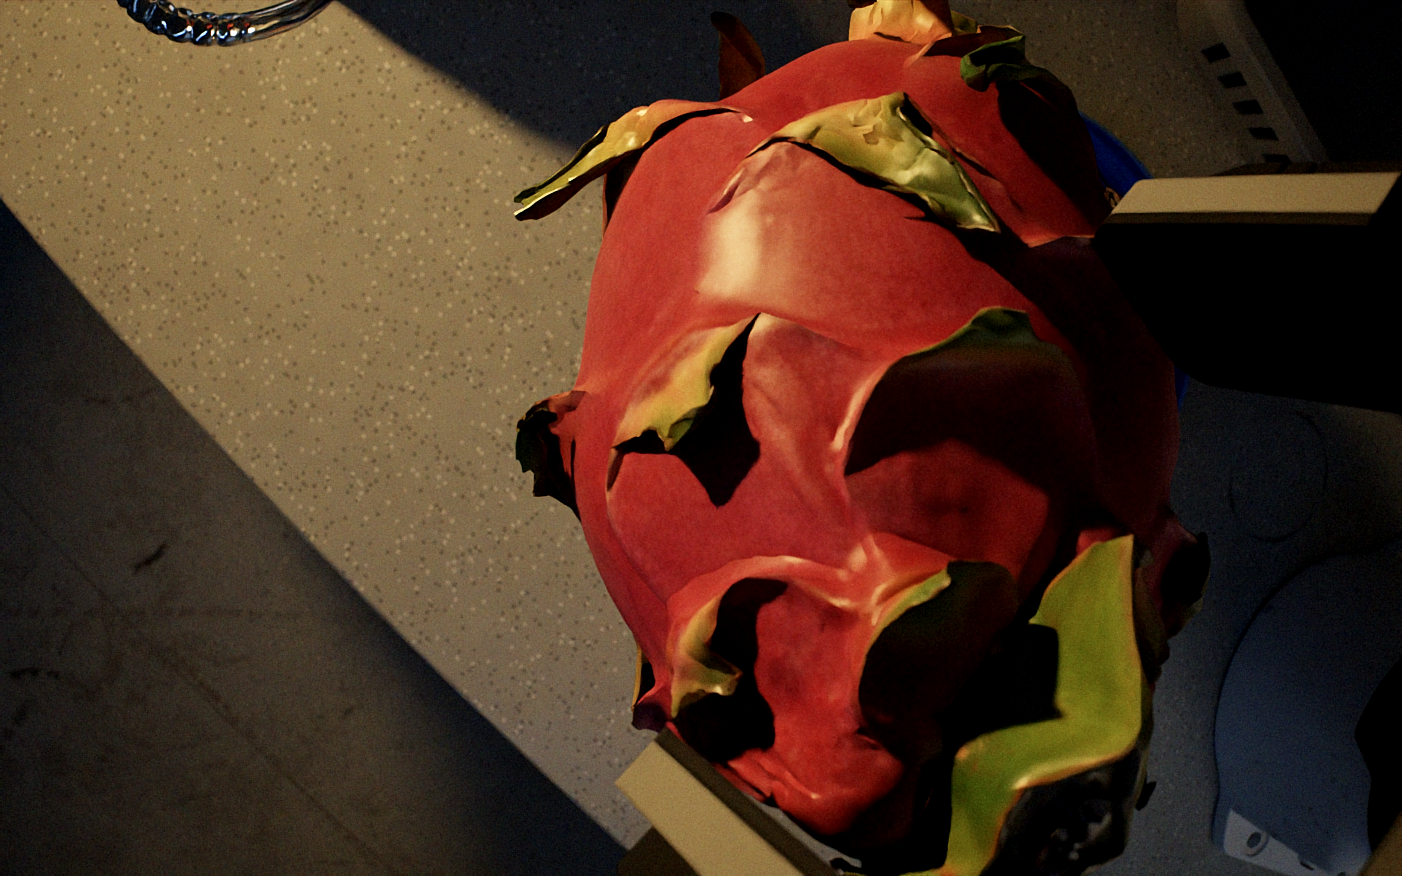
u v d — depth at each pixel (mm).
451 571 488
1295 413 568
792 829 540
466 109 462
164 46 431
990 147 136
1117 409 124
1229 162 539
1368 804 485
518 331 480
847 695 107
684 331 126
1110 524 114
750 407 119
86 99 427
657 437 126
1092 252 127
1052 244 125
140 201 439
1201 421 555
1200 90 530
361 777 1433
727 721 118
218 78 438
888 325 120
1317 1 536
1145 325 131
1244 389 125
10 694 1320
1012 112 143
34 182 428
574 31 466
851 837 106
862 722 105
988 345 110
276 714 1399
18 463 1286
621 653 509
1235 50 457
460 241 469
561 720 508
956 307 121
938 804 108
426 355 473
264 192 449
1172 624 141
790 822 539
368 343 467
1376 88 551
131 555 1333
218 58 437
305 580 1383
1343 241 95
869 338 119
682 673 116
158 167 438
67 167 430
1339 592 561
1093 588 104
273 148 448
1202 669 578
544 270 478
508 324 478
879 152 128
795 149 131
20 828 1345
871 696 105
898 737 105
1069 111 159
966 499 113
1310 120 544
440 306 471
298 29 442
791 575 112
